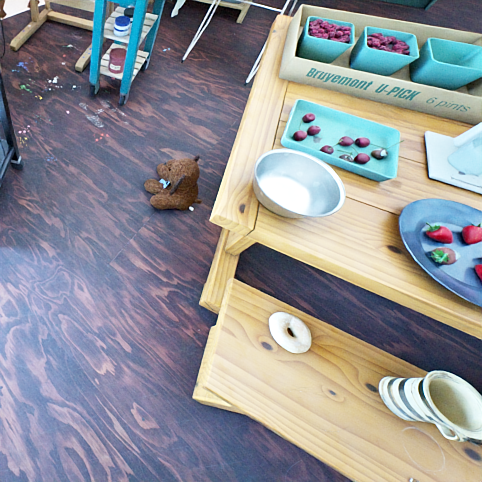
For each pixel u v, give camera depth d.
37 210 1.464
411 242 0.532
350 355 0.703
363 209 0.589
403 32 0.764
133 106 1.806
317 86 0.777
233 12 2.277
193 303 1.189
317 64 0.740
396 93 0.707
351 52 0.823
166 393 1.039
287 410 0.656
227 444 0.957
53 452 0.975
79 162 1.605
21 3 2.446
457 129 0.678
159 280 1.246
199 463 0.938
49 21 2.381
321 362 0.699
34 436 1.000
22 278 1.289
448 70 0.700
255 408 0.662
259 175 0.634
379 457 0.607
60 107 1.843
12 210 1.473
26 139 1.720
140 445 0.970
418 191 0.602
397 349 1.063
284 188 0.624
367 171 0.610
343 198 0.541
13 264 1.325
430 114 0.706
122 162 1.586
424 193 0.599
